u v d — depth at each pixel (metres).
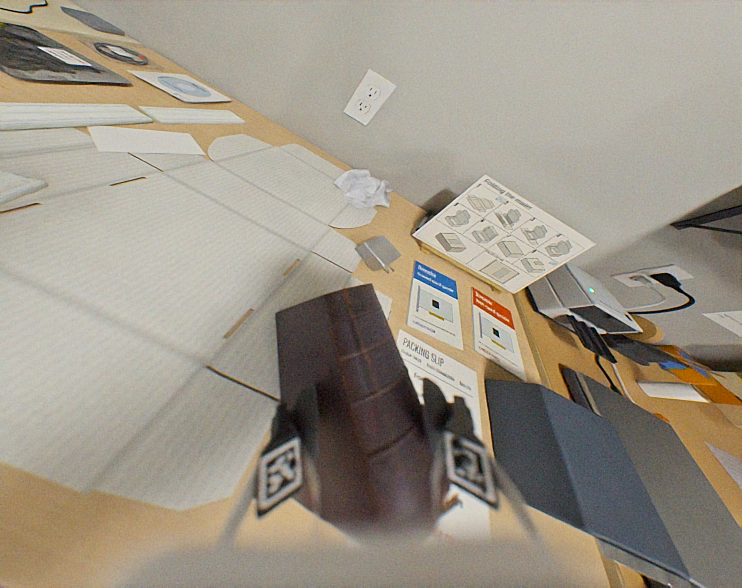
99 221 0.206
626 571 0.204
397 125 0.461
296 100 0.495
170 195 0.261
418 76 0.389
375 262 0.319
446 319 0.326
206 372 0.167
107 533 0.111
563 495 0.174
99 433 0.128
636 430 0.311
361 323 0.156
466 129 0.423
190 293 0.199
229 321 0.198
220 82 0.526
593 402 0.313
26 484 0.110
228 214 0.280
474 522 0.179
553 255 0.425
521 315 0.451
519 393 0.244
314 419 0.116
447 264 0.445
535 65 0.331
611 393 0.346
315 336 0.161
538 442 0.206
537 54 0.322
